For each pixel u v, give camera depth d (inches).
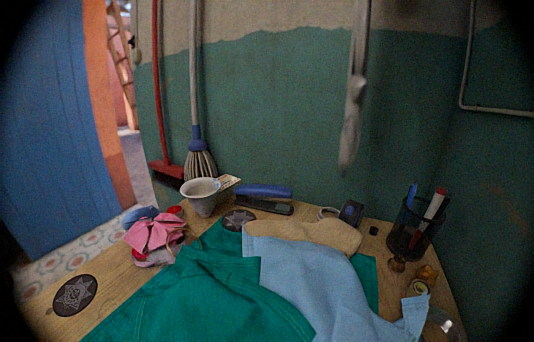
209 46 18.92
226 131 22.33
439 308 6.17
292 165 20.05
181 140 26.87
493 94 6.49
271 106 18.60
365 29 4.65
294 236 11.92
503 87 5.66
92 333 4.87
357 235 11.40
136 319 6.07
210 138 23.94
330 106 16.04
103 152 50.46
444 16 8.76
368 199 17.50
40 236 32.01
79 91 37.76
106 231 49.02
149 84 26.08
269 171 21.67
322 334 5.79
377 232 13.01
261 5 14.74
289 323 6.37
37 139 29.87
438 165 12.97
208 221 14.11
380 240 12.14
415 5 9.48
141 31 22.85
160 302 7.14
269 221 13.90
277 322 6.40
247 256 10.85
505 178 5.52
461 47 9.05
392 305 7.32
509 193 5.15
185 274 8.00
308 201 20.81
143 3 20.59
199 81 21.39
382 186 16.39
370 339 5.23
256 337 6.22
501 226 5.27
